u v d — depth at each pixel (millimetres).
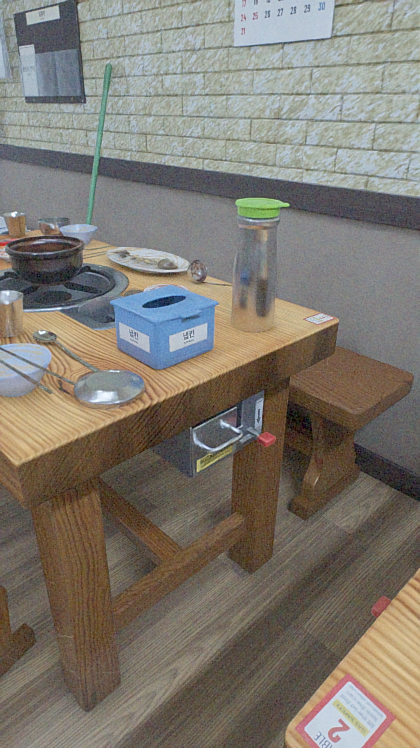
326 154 1473
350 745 344
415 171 1307
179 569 1131
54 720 1019
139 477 1694
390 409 1588
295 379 1402
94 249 1532
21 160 2794
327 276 1603
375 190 1400
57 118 2439
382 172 1370
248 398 929
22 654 1133
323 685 382
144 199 2150
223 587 1309
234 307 981
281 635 1191
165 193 2040
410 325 1451
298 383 1382
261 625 1214
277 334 974
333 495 1604
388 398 1350
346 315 1597
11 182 3012
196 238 1990
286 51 1463
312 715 361
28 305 1089
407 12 1205
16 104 2687
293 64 1461
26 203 2957
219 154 1770
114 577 1332
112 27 1960
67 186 2567
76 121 2332
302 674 1110
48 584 921
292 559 1394
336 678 385
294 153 1550
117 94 2065
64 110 2375
